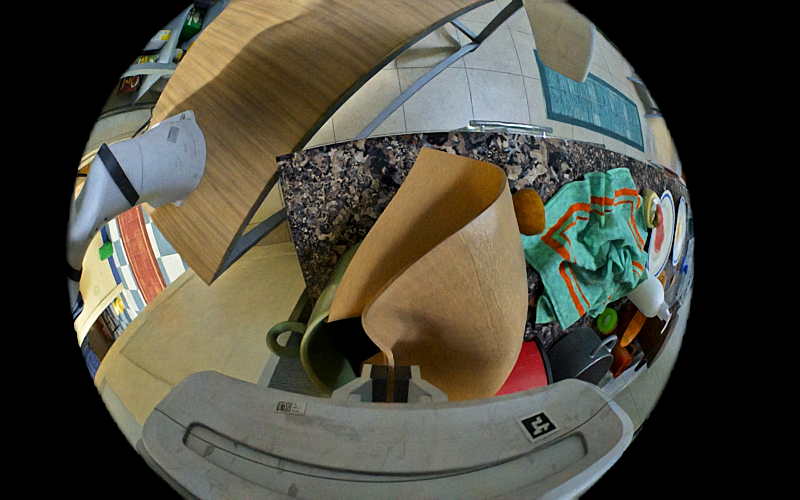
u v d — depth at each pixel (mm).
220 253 386
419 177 185
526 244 282
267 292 801
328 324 246
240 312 695
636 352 378
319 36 235
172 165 244
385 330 153
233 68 247
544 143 230
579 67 69
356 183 266
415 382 113
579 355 298
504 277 116
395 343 185
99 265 1141
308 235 294
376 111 975
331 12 213
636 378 298
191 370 442
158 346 509
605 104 758
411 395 114
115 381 269
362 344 279
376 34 235
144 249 1327
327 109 288
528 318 339
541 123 924
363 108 970
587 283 274
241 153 312
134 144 157
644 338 313
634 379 302
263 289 824
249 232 594
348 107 969
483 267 113
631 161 209
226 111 281
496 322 123
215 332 598
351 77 267
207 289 869
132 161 157
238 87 264
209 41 207
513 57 779
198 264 399
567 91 802
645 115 599
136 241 1299
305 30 228
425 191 180
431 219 168
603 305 292
